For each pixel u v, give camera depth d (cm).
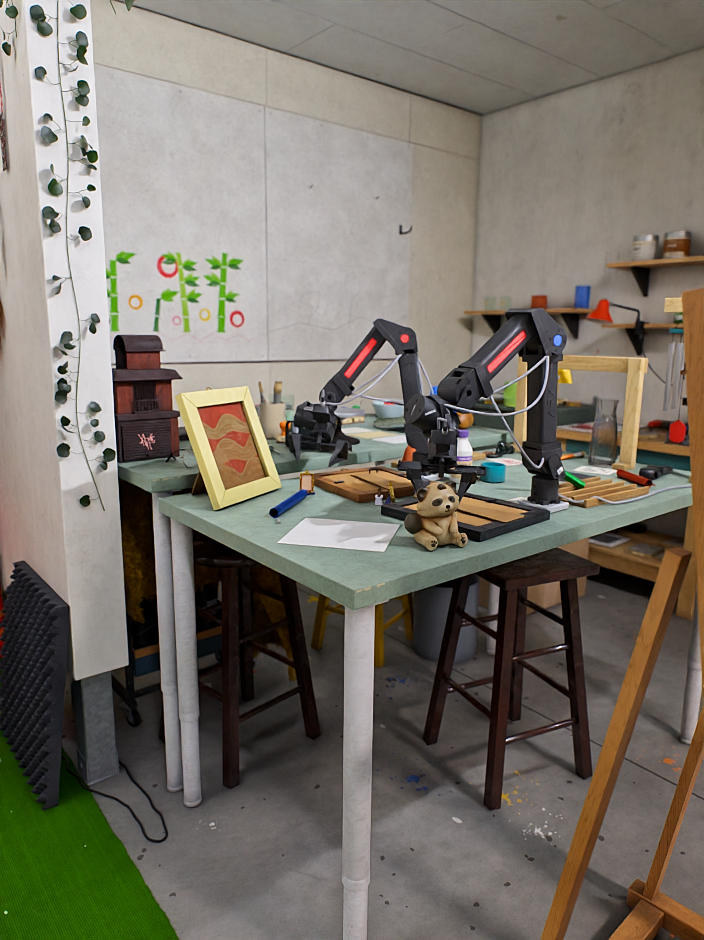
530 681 244.0
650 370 355.1
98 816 173.2
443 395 137.8
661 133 336.7
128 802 179.0
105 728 185.9
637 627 290.4
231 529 137.6
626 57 329.4
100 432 166.5
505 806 179.2
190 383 327.5
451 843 165.9
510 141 405.4
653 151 340.7
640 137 345.0
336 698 231.1
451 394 135.4
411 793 183.8
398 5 280.1
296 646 201.4
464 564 122.0
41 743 178.9
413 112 385.6
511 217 411.1
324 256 363.0
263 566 219.5
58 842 164.2
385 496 163.7
